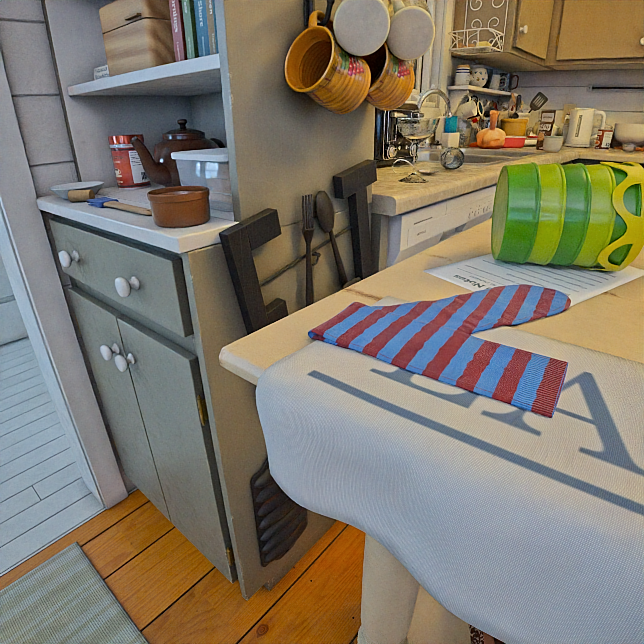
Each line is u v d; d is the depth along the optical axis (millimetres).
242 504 789
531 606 182
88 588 999
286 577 1039
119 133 957
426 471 198
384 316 327
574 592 165
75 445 1167
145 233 578
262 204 619
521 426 215
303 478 263
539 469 184
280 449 268
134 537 1142
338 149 714
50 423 1587
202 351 613
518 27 1839
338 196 733
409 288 400
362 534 1149
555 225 394
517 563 177
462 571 196
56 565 1052
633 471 183
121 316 808
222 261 592
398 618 553
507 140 2130
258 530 846
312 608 967
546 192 393
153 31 656
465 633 732
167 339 721
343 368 266
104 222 658
